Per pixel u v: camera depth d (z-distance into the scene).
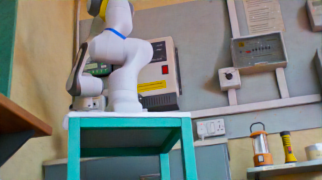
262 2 2.438
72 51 2.546
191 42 2.417
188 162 1.269
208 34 2.418
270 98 2.193
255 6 2.436
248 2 2.455
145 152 1.614
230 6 2.437
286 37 2.320
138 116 1.296
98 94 1.933
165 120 1.313
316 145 1.929
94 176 1.820
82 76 1.898
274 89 2.210
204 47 2.388
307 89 2.177
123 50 1.548
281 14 2.384
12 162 1.660
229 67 2.309
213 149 1.772
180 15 2.506
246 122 2.164
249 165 2.090
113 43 1.541
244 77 2.268
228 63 2.320
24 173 1.743
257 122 2.069
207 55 2.364
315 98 2.123
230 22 2.423
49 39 2.217
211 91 2.270
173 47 2.353
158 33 2.482
